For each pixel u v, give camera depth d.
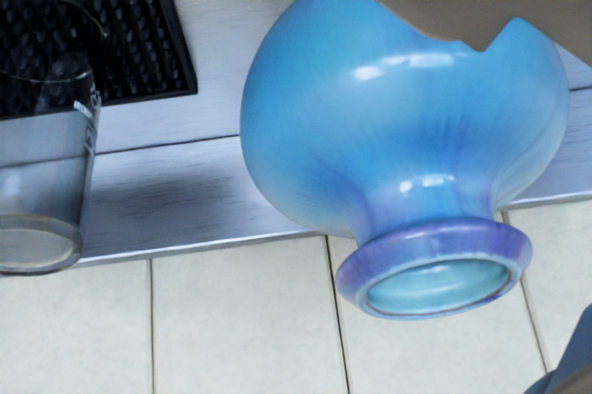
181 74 0.552
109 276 0.597
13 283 0.600
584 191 0.588
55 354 0.568
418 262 0.354
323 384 0.544
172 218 0.601
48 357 0.568
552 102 0.386
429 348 0.551
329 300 0.575
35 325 0.581
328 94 0.363
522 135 0.385
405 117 0.362
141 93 0.559
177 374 0.554
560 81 0.391
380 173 0.380
